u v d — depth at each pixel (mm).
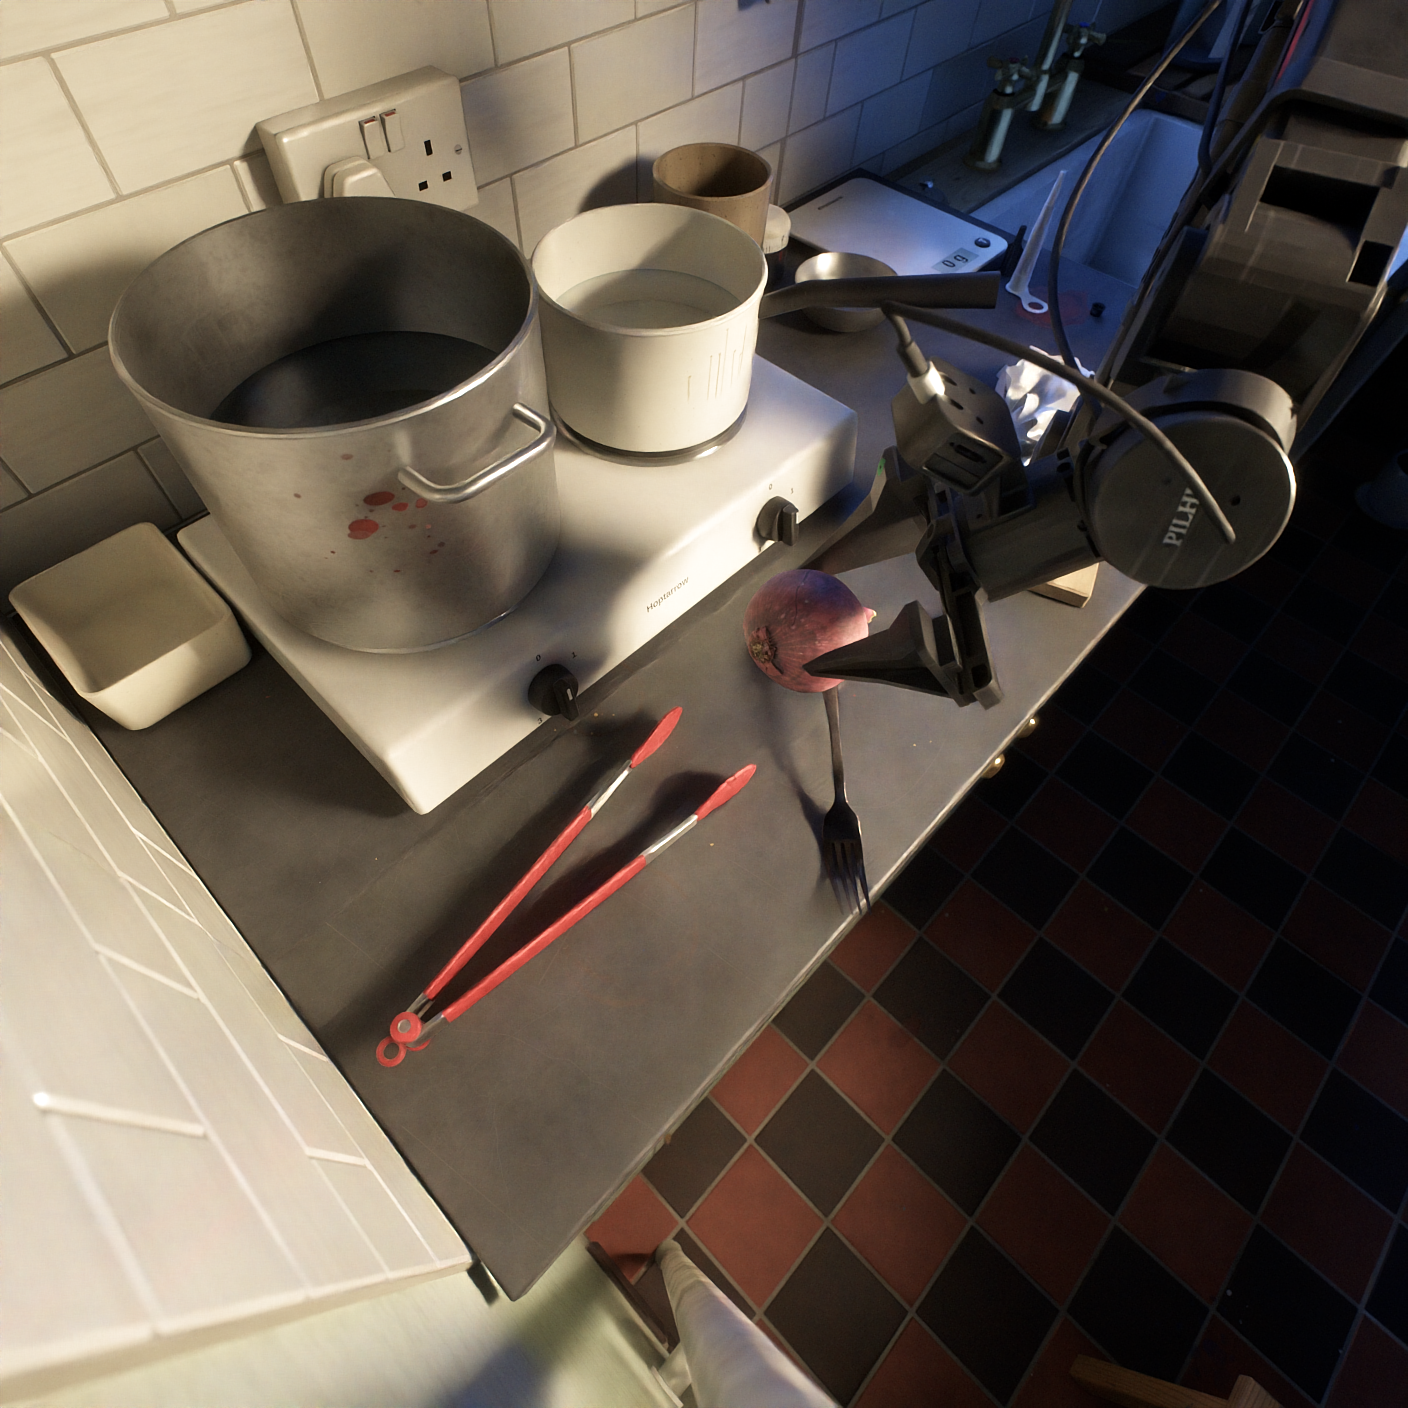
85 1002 215
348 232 474
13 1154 141
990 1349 1092
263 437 350
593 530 563
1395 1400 1072
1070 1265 1145
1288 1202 1193
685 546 564
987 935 1402
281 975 467
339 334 520
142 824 469
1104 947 1395
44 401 539
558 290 604
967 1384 1072
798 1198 1183
